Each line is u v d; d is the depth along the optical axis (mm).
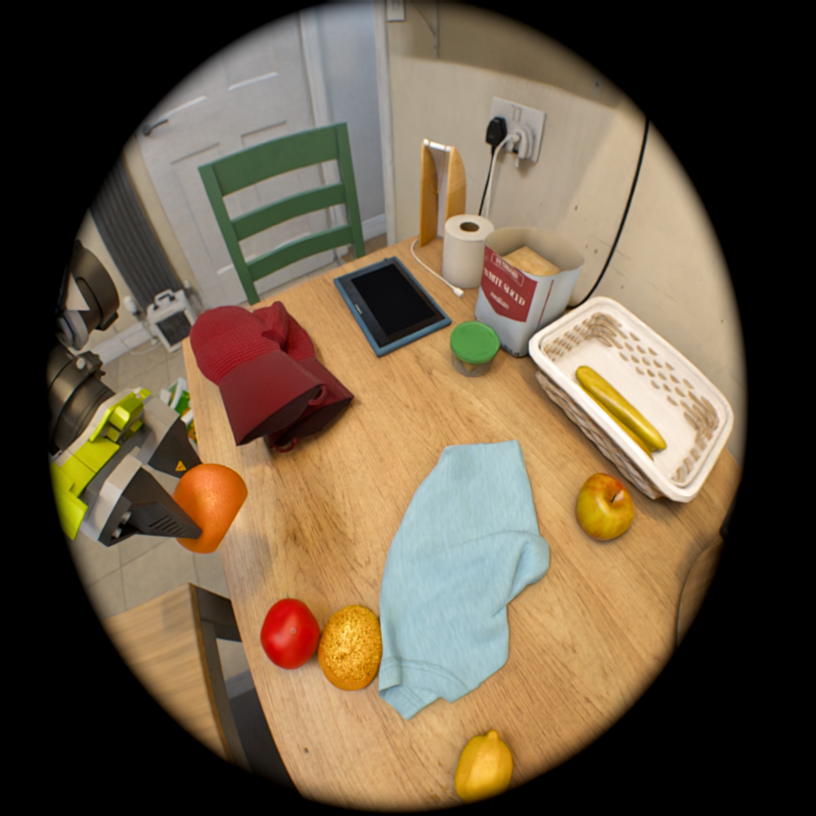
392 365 556
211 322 519
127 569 1072
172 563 1091
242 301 1929
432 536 381
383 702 300
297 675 316
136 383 1616
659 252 455
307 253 941
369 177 2008
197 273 1672
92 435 181
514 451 434
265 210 808
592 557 366
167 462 262
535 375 528
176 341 1700
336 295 676
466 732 281
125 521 179
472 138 702
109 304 222
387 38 767
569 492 414
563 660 309
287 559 385
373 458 457
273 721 290
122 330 1696
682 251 419
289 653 278
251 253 1790
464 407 499
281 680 313
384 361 562
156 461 258
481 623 312
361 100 1679
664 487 339
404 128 903
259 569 379
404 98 841
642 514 388
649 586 339
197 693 277
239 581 371
